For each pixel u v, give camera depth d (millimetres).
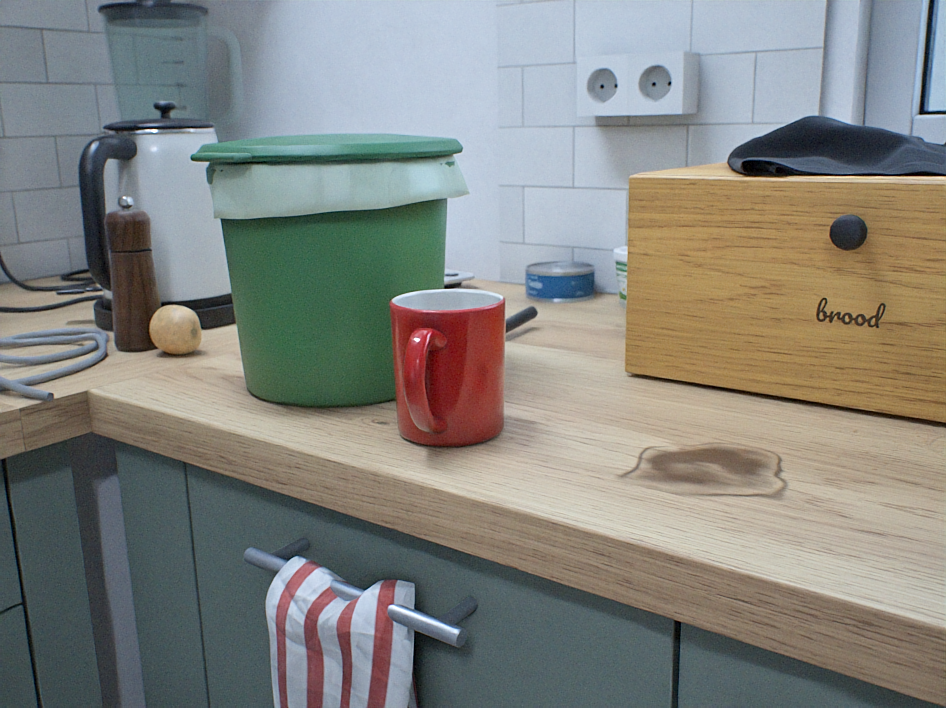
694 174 727
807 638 433
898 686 412
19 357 858
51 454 804
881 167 688
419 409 583
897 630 407
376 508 593
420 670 659
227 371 829
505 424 669
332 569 695
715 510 516
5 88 1291
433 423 597
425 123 1287
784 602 436
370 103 1339
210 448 689
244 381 795
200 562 801
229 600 786
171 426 714
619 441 629
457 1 1214
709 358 735
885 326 650
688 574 464
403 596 605
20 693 810
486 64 1207
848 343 667
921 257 627
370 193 659
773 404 702
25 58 1308
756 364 712
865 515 506
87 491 882
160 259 980
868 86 979
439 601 633
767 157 765
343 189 653
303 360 703
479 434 624
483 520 540
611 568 492
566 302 1101
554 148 1160
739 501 527
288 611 634
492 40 1194
